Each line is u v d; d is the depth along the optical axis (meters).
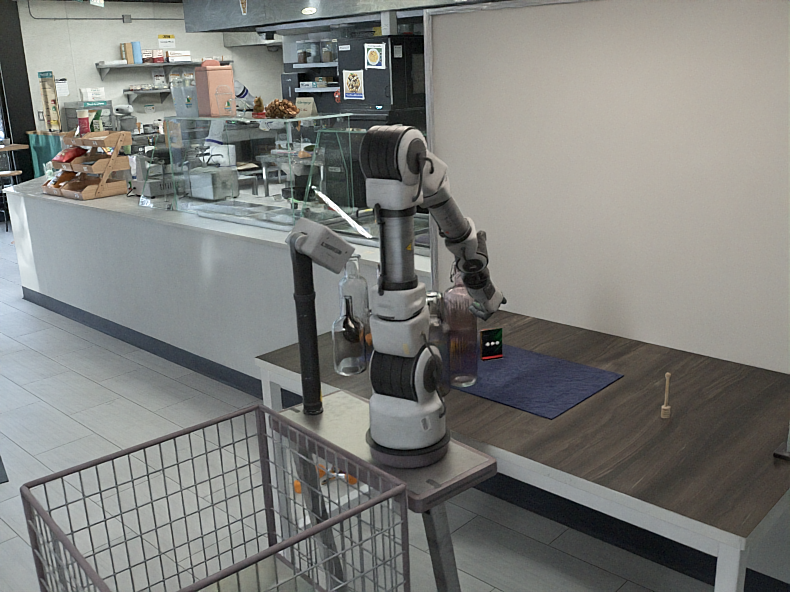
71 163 5.359
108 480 3.286
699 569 2.509
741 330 2.098
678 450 1.668
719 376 2.041
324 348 2.368
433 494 1.454
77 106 9.558
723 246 2.081
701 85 2.025
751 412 1.828
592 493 1.563
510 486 2.998
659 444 1.697
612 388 1.996
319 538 1.945
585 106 2.272
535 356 2.223
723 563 1.404
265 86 12.067
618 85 2.186
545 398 1.945
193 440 3.620
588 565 2.607
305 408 1.803
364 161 1.412
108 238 4.865
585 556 2.656
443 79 2.614
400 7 5.309
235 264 3.953
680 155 2.107
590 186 2.321
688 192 2.115
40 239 5.621
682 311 2.206
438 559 1.523
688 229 2.139
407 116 6.118
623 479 1.563
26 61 9.452
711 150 2.045
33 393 4.235
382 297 1.482
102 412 3.961
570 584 2.516
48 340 5.093
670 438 1.722
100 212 4.861
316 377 1.782
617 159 2.240
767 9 1.871
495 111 2.497
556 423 1.818
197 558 2.732
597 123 2.258
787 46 1.859
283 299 3.738
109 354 4.790
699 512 1.437
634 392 1.967
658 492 1.510
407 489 1.469
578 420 1.828
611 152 2.248
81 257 5.204
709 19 1.972
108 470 3.371
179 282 4.381
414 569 2.627
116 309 5.014
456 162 2.656
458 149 2.638
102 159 5.178
